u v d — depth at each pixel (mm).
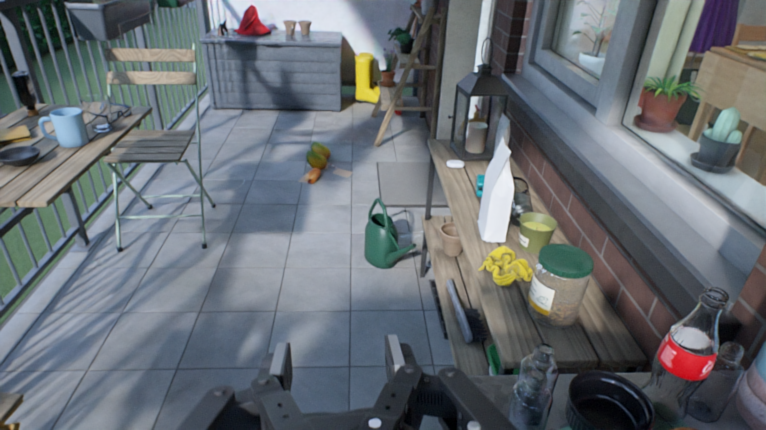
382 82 3835
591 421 561
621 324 1049
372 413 190
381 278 2216
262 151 3388
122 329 1879
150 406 1589
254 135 3634
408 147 3552
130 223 2529
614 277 1119
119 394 1624
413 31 3930
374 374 1739
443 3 3286
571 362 956
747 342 741
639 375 635
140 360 1752
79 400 1597
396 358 245
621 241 1016
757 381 546
